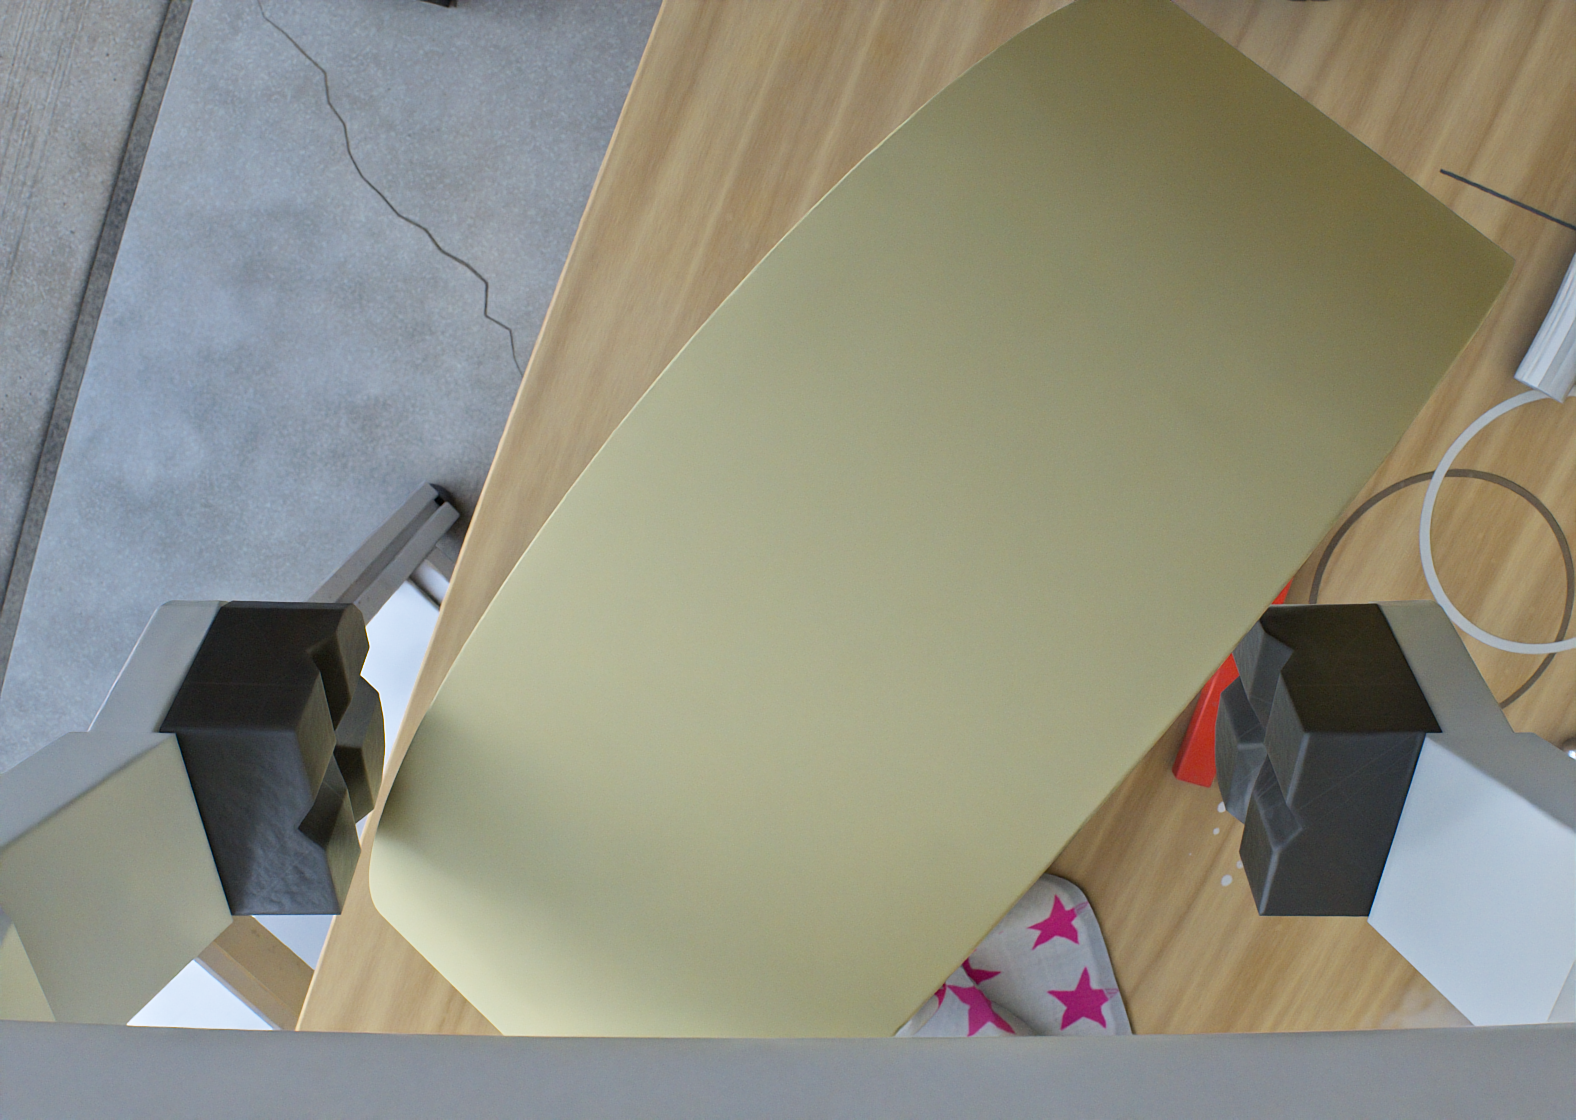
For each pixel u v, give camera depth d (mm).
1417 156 426
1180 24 121
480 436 1248
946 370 96
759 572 96
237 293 1218
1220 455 95
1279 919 493
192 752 102
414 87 1173
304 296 1218
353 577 1013
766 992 99
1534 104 422
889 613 94
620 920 103
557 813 103
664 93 424
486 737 104
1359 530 457
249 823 105
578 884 104
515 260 1209
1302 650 108
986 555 93
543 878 106
